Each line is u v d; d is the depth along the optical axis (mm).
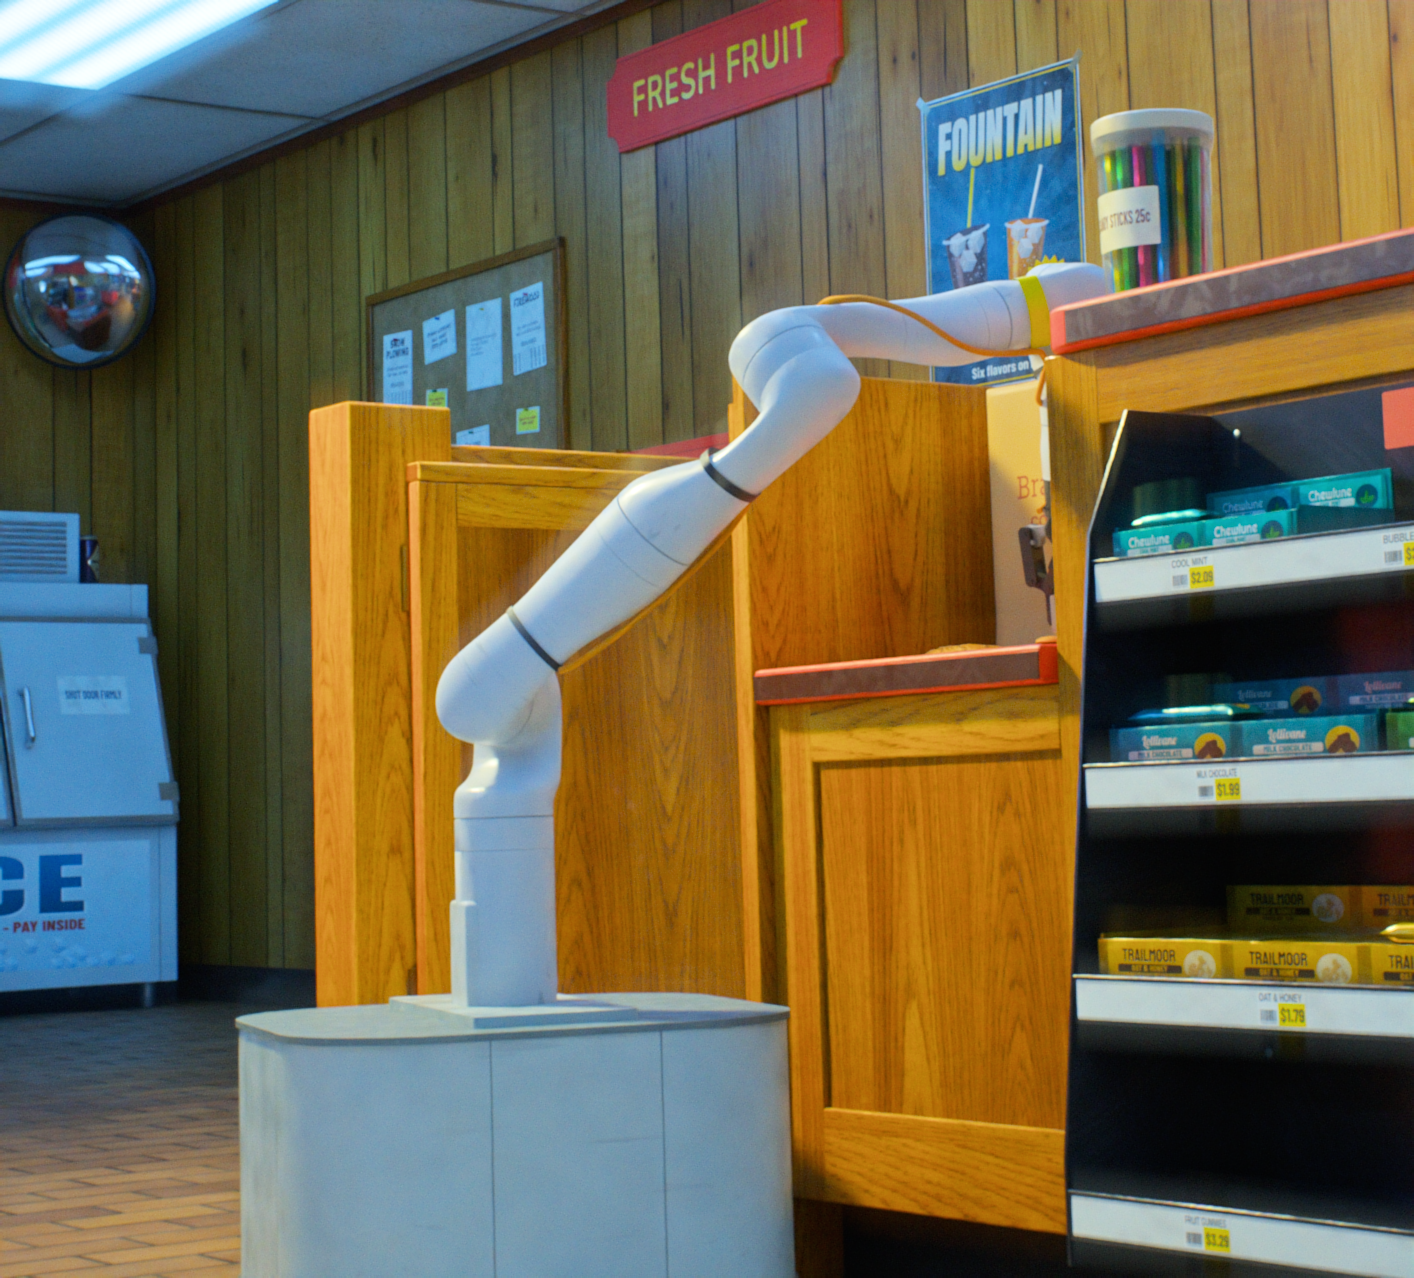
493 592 3749
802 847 2948
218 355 8455
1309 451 2431
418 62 7373
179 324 8665
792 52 6338
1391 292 2377
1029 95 5747
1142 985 2292
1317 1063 2391
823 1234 2969
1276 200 5217
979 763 2752
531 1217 2522
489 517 3757
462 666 2762
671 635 3895
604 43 6947
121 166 8419
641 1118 2565
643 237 6779
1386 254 2357
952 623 3164
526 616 2742
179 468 8619
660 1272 2553
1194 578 2325
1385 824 2347
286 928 7968
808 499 3067
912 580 3138
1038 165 5716
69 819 7915
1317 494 2393
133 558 8834
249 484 8265
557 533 3814
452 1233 2498
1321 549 2221
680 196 6670
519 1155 2525
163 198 8751
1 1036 7098
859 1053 2871
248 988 8115
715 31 6567
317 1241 2523
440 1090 2511
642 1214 2554
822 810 2935
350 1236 2504
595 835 3792
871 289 6109
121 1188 4018
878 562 3113
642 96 6783
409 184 7639
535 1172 2528
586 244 6966
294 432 8070
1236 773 2251
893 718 2846
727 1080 2600
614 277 6865
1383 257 2359
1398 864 2335
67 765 7979
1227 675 2492
